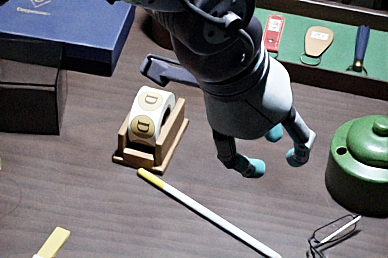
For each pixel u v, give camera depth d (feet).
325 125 4.194
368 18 4.583
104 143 4.071
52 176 3.937
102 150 4.044
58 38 4.275
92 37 4.288
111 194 3.885
